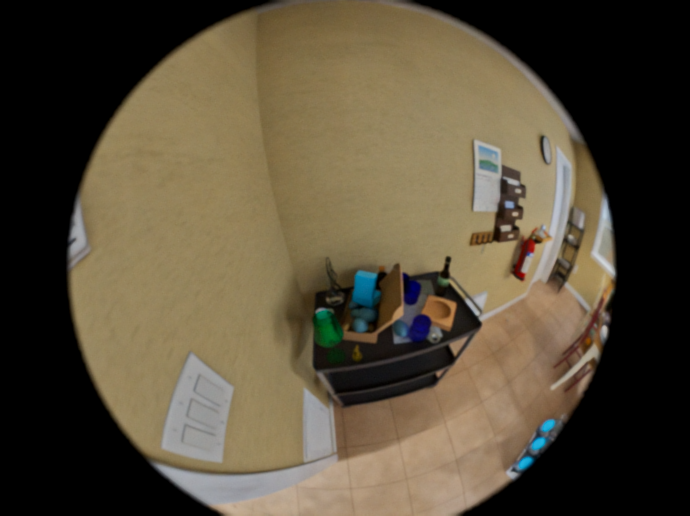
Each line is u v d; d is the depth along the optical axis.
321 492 0.357
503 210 0.698
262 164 0.544
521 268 0.912
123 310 0.065
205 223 0.249
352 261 0.880
